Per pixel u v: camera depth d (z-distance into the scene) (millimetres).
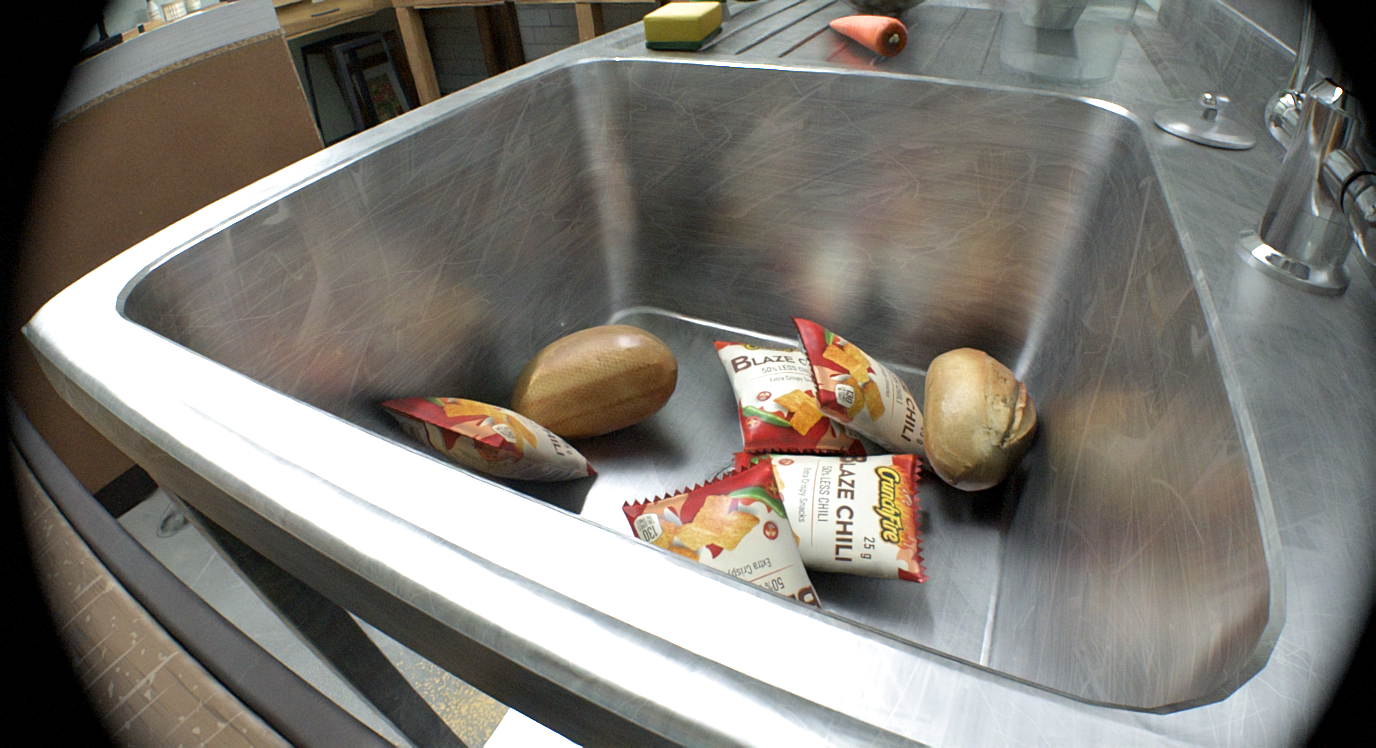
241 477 168
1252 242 240
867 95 499
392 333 451
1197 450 195
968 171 499
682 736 115
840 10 769
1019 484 483
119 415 196
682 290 703
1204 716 108
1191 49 555
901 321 605
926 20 706
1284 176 221
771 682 122
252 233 340
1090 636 239
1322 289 219
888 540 414
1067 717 112
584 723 136
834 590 442
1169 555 193
